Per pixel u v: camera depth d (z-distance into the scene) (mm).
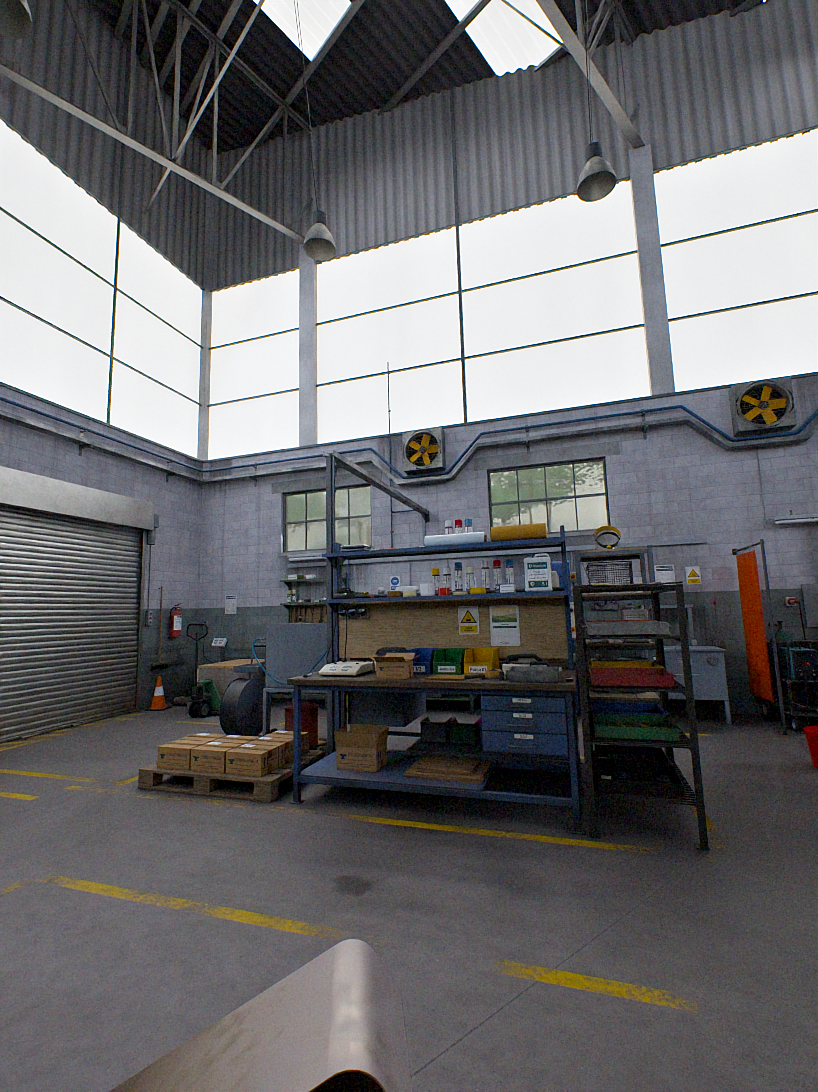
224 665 7009
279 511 8266
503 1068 1441
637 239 6934
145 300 8059
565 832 2939
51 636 6081
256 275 9171
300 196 9029
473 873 2510
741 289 6563
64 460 6444
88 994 1768
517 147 7824
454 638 3980
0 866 2712
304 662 4691
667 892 2299
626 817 3124
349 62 8129
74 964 1924
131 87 6879
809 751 4390
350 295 8467
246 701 4872
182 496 8365
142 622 7325
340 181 8814
